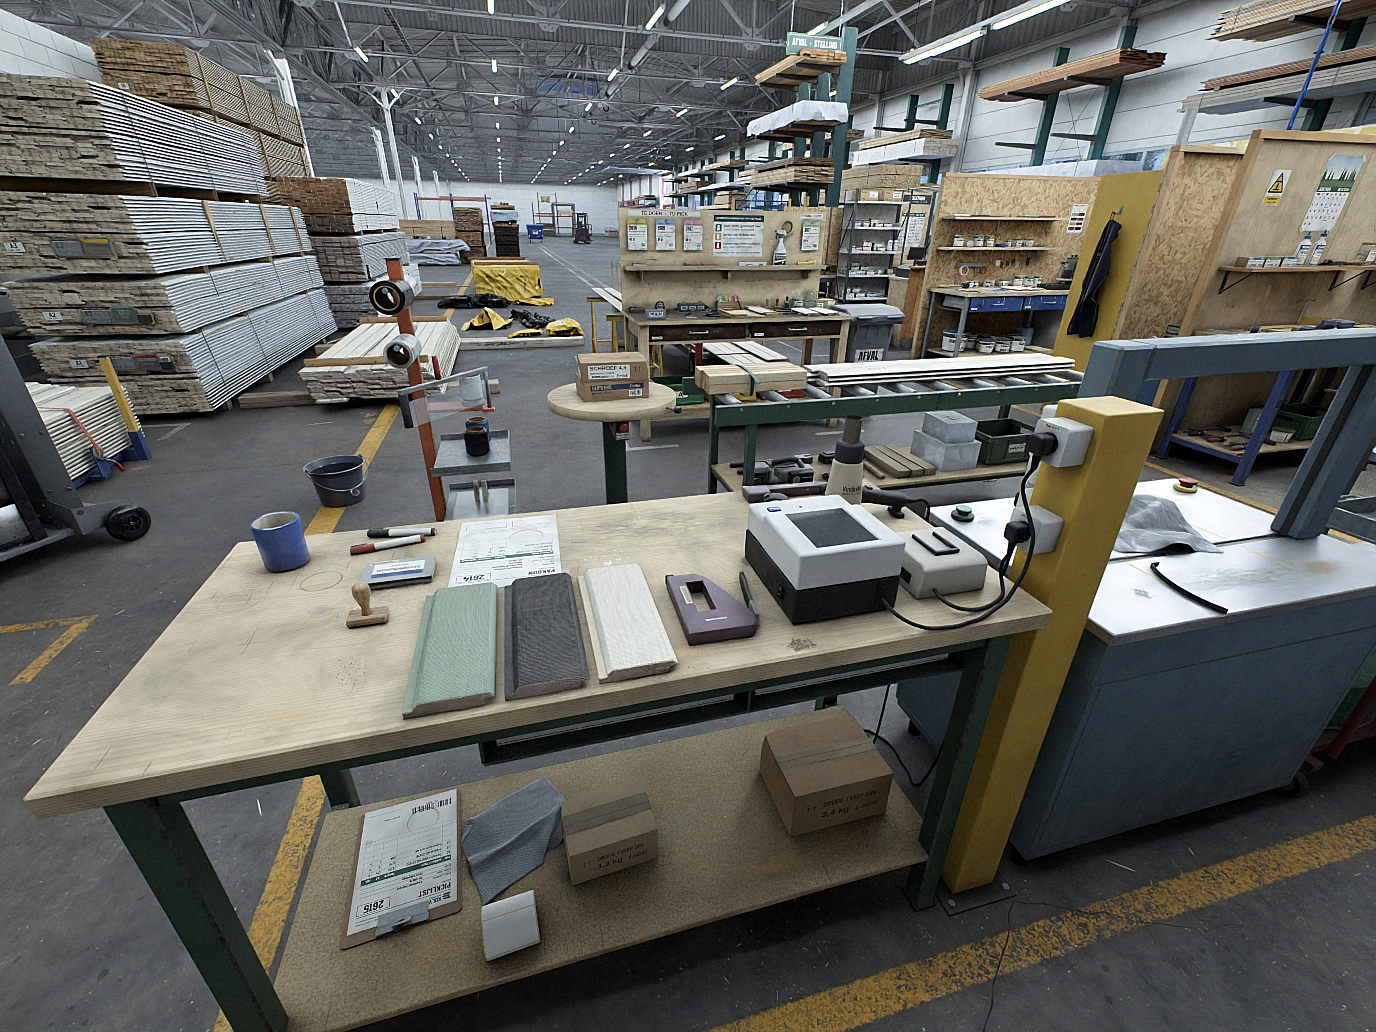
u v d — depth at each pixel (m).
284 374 6.460
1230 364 1.232
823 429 4.979
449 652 0.922
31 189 4.425
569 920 1.264
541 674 0.879
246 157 6.452
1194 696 1.381
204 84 7.908
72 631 2.440
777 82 13.878
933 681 1.780
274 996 1.067
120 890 1.513
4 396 2.714
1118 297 4.762
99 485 3.749
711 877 1.350
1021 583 1.185
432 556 1.196
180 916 0.890
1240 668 1.382
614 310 7.964
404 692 0.875
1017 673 1.221
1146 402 4.673
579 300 13.012
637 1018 1.278
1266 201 3.816
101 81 7.934
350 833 1.437
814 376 3.062
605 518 1.399
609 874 1.353
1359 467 2.028
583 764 1.625
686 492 3.772
